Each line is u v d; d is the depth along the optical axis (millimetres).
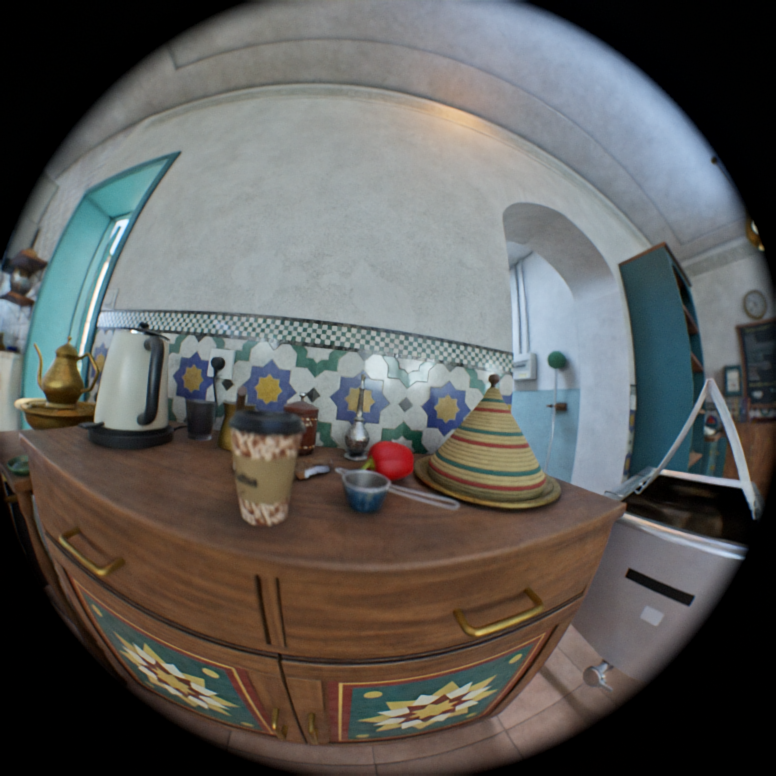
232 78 462
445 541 188
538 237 1044
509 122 781
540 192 792
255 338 530
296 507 225
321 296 571
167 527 121
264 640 129
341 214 598
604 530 209
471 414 405
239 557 128
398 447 348
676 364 568
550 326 1491
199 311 504
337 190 603
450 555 165
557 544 178
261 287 544
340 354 565
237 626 125
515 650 176
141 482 162
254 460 169
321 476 336
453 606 164
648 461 666
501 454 314
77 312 597
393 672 142
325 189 597
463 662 156
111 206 553
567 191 859
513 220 909
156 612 107
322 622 142
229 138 546
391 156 653
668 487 456
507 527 208
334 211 596
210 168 528
